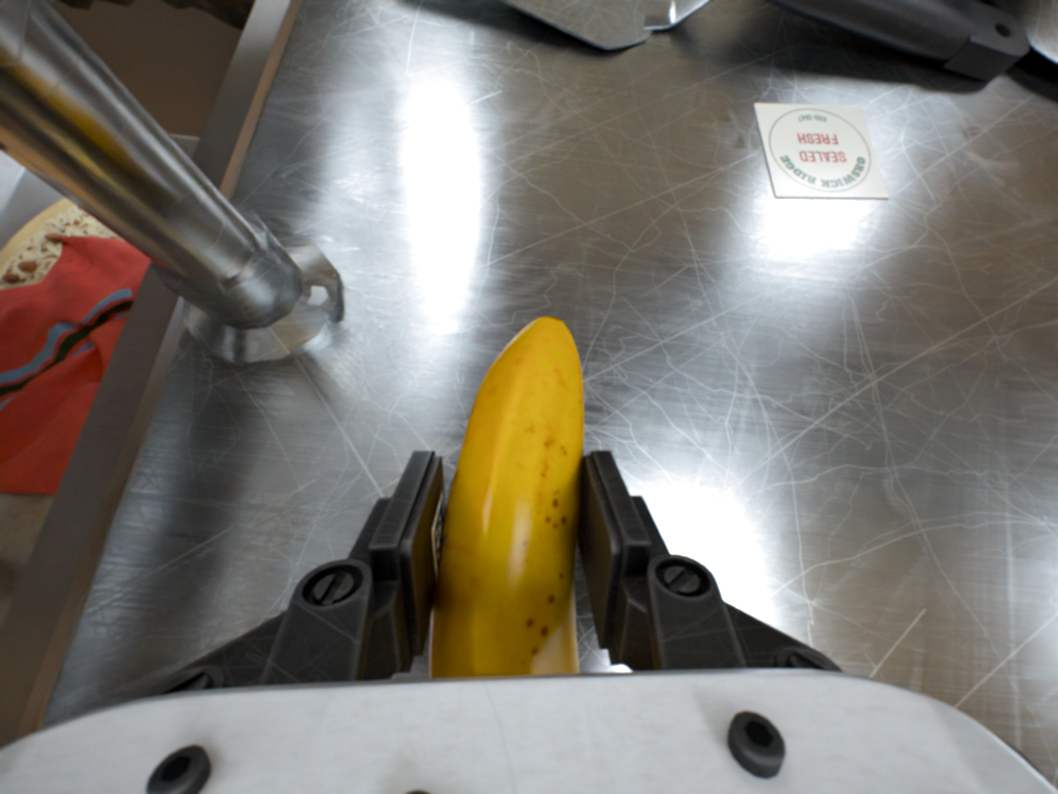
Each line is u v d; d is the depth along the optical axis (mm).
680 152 183
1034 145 196
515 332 155
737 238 172
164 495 133
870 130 193
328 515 134
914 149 191
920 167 189
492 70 189
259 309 133
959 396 159
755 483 145
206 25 499
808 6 188
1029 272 176
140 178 90
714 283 166
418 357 150
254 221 127
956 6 193
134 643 121
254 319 135
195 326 143
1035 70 210
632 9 202
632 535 82
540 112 184
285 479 136
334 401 144
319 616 66
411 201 168
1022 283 175
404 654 84
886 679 131
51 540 223
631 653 81
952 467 151
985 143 195
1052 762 127
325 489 136
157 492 133
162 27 507
